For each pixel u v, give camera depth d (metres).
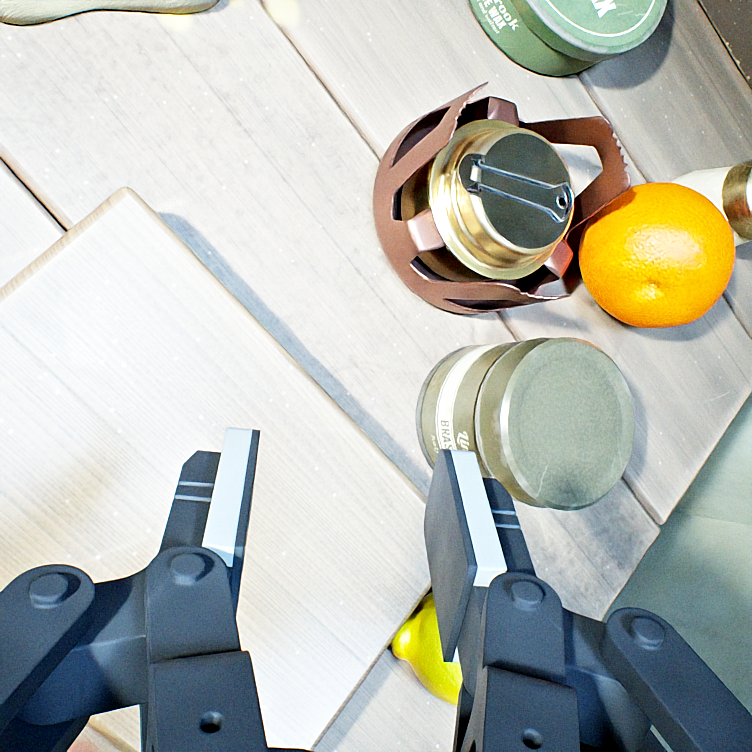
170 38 0.341
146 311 0.291
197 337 0.299
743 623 0.805
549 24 0.387
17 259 0.306
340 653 0.314
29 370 0.271
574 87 0.446
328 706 0.310
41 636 0.108
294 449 0.313
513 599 0.128
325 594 0.314
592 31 0.399
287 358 0.315
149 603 0.116
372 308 0.375
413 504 0.335
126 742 0.275
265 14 0.363
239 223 0.348
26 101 0.312
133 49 0.333
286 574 0.307
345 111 0.380
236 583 0.134
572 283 0.433
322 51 0.375
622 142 0.462
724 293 0.490
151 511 0.286
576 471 0.335
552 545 0.411
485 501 0.153
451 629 0.142
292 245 0.359
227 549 0.130
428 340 0.388
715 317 0.483
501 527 0.154
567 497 0.330
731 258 0.390
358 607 0.320
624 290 0.391
